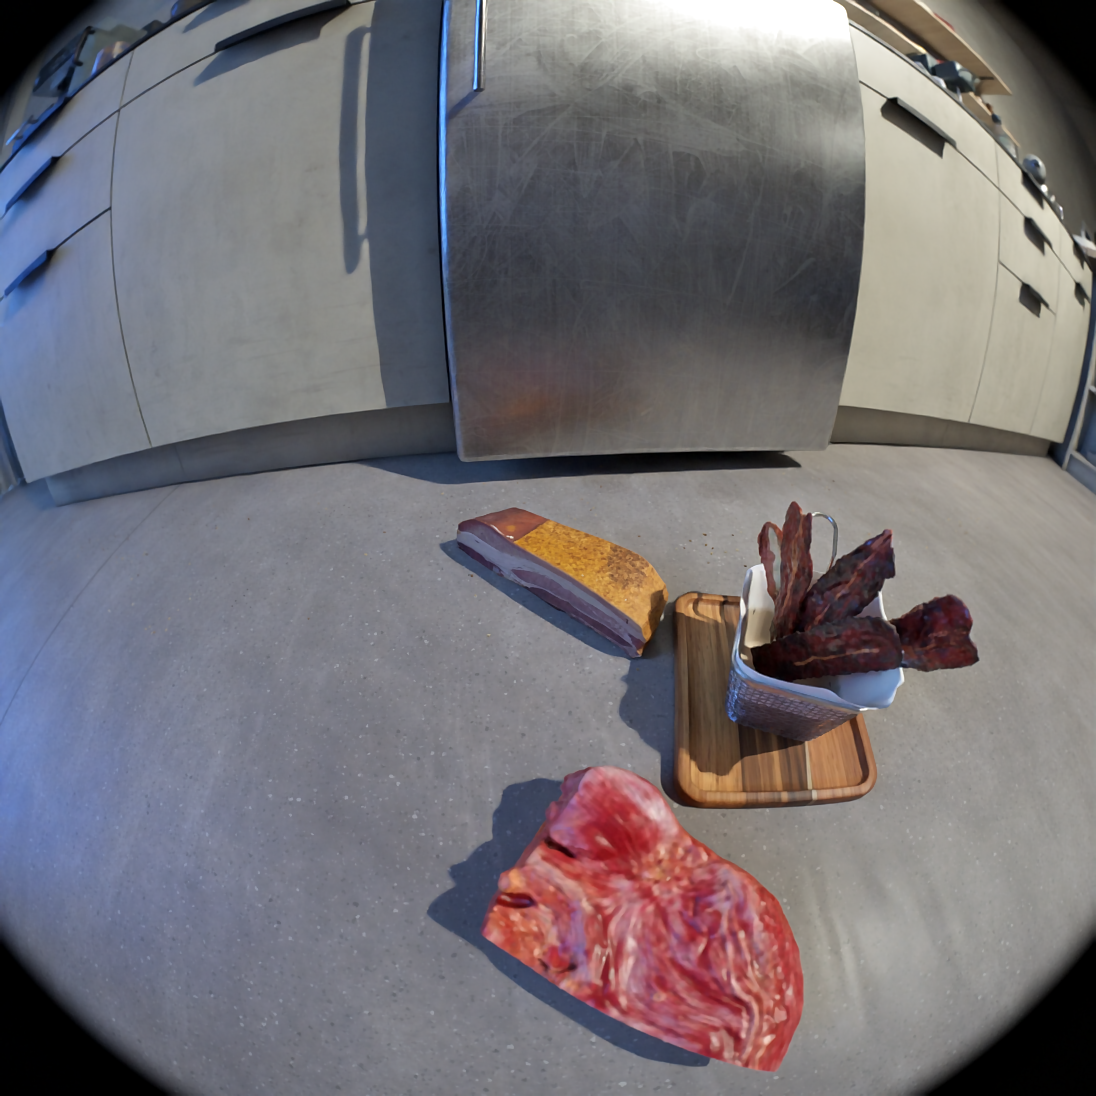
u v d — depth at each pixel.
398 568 0.421
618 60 0.272
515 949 0.122
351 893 0.162
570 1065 0.078
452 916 0.159
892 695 0.170
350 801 0.215
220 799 0.193
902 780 0.196
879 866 0.148
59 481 0.528
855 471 0.631
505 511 0.422
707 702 0.278
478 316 0.437
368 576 0.409
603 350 0.476
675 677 0.301
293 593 0.382
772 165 0.350
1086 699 0.161
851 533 0.468
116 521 0.498
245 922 0.124
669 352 0.484
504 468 0.615
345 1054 0.066
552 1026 0.102
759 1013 0.072
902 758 0.211
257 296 0.430
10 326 0.268
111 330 0.380
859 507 0.524
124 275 0.343
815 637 0.213
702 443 0.560
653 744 0.258
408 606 0.374
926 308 0.526
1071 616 0.267
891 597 0.362
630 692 0.297
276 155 0.326
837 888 0.146
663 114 0.316
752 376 0.511
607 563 0.345
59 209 0.210
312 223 0.394
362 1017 0.093
